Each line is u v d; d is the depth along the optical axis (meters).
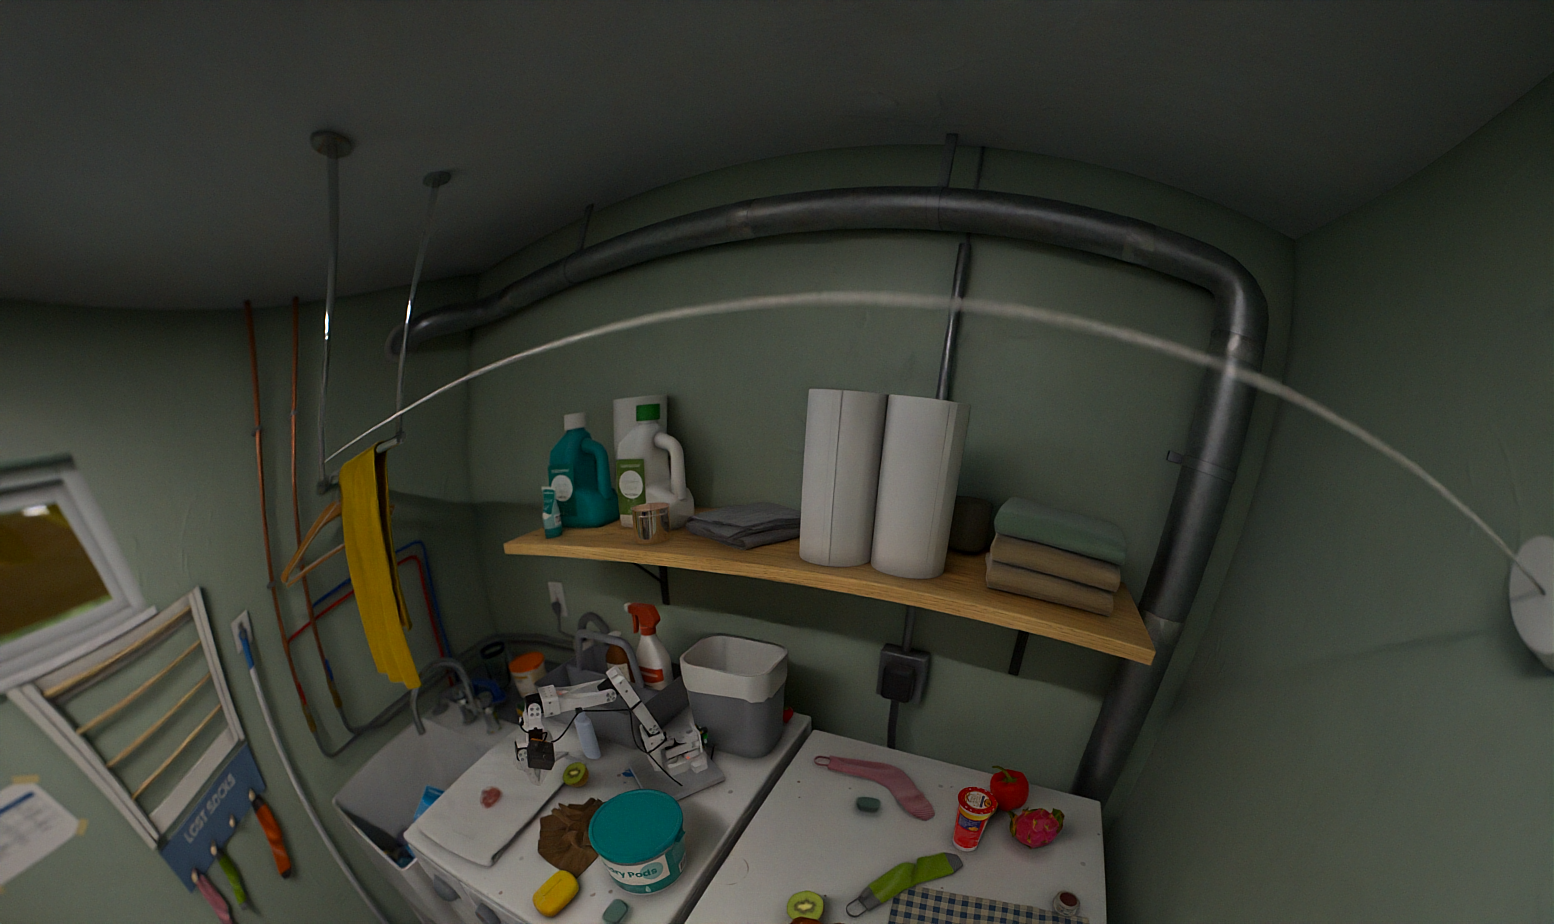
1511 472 0.146
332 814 0.885
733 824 0.923
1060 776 1.302
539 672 1.317
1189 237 0.449
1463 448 0.213
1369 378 0.353
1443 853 0.281
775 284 0.735
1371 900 0.369
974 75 0.189
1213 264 0.462
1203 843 0.800
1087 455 0.842
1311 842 0.502
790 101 0.267
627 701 0.814
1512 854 0.189
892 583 0.751
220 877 0.348
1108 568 0.723
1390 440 0.350
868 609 1.157
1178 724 1.043
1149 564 0.935
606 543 0.826
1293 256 0.414
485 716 1.144
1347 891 0.412
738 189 0.568
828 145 0.470
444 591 1.201
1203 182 0.341
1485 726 0.243
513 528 1.219
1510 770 0.205
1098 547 0.696
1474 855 0.238
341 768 0.913
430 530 1.053
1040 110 0.268
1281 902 0.532
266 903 0.553
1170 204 0.447
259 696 0.503
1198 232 0.474
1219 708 0.850
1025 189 0.516
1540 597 0.136
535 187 0.298
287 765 0.651
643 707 0.844
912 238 0.637
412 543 0.987
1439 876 0.279
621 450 0.813
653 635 1.045
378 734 1.057
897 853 0.927
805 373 0.855
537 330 0.809
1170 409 0.741
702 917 0.763
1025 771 1.320
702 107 0.230
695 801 0.952
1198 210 0.433
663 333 0.823
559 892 0.707
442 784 1.319
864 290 0.726
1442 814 0.292
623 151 0.305
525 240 0.558
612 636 1.010
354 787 0.941
